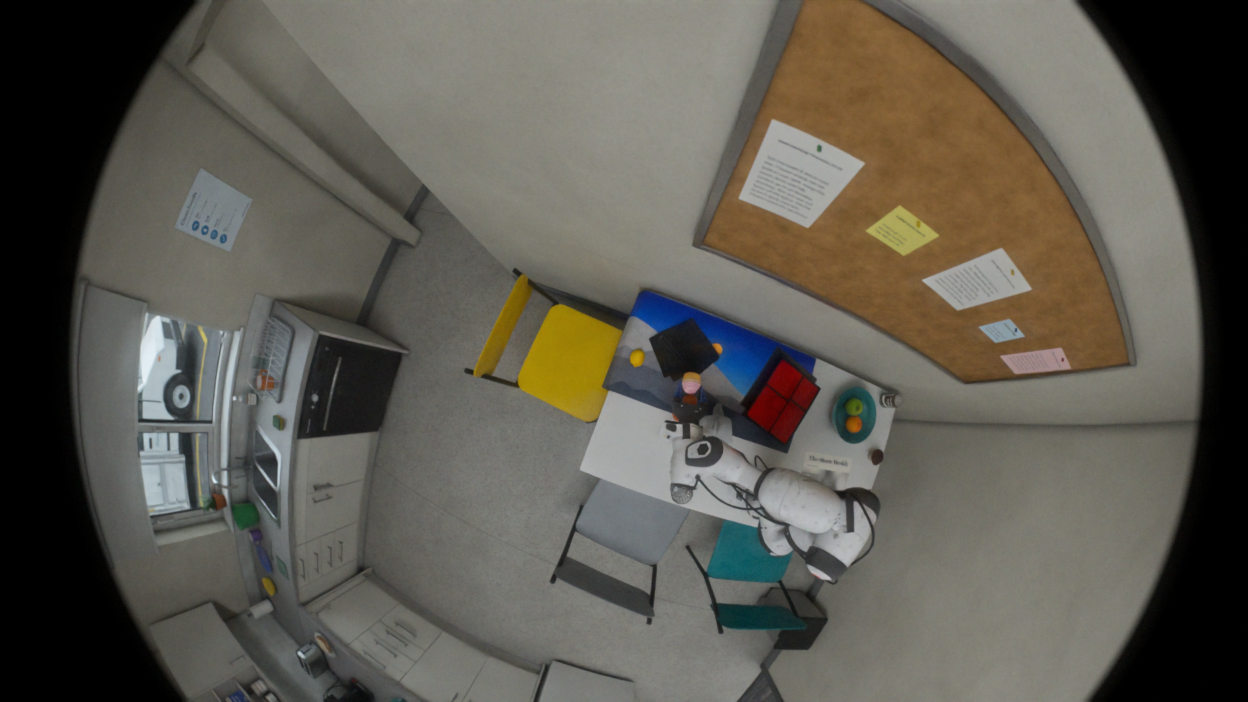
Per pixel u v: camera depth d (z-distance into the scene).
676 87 0.358
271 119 0.513
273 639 0.630
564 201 0.821
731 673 1.698
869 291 0.628
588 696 1.398
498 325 1.136
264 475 0.960
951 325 0.544
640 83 0.368
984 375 0.627
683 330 1.206
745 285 0.937
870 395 1.148
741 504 1.043
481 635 1.724
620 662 1.719
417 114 0.519
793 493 0.565
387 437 1.894
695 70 0.317
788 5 0.165
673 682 1.691
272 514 0.937
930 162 0.255
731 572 1.391
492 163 0.705
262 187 0.729
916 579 1.004
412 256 2.045
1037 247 0.209
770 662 1.639
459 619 1.737
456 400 1.931
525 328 1.986
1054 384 0.400
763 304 1.016
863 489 0.549
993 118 0.132
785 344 1.246
